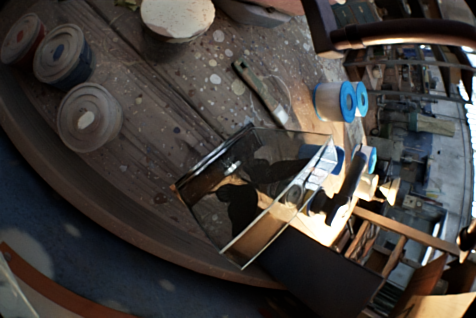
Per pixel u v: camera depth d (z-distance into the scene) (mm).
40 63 78
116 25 164
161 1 115
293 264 332
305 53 363
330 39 144
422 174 1900
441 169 1564
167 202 272
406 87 2597
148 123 234
